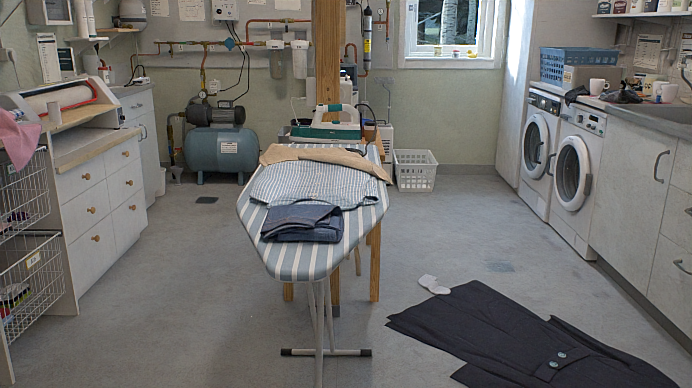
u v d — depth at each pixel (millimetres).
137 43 4435
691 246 2073
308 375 2035
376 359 2135
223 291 2667
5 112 1988
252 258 3043
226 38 4402
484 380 1992
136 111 3483
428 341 2247
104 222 2718
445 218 3692
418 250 3167
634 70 3617
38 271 2344
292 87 4539
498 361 2113
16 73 2826
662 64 3199
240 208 1233
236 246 3205
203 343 2234
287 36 4393
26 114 2238
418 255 3098
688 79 3040
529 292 2679
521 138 4045
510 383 1979
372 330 2337
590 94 3134
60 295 2342
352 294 2646
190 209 3834
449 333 2294
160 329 2334
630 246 2521
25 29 2995
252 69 4494
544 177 3594
